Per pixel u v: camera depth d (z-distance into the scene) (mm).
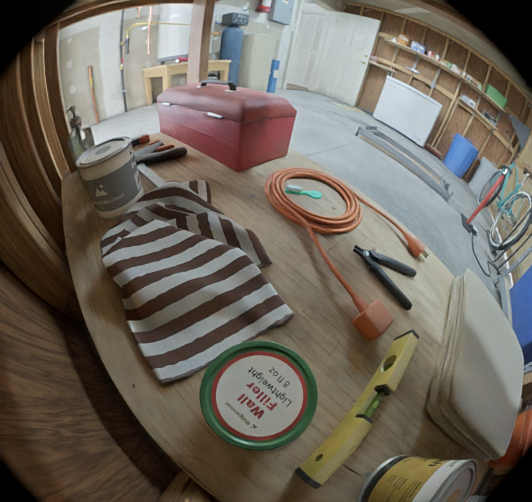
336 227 352
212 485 129
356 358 234
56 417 100
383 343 248
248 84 1767
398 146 1407
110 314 222
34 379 105
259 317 244
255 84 1798
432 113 1560
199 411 181
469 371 165
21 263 156
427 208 910
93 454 108
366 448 164
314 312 265
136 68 1064
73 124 253
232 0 795
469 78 743
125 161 254
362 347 243
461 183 1741
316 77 2690
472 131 1451
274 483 138
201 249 280
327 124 1421
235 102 313
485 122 1097
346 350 240
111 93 1104
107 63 794
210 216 304
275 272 292
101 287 240
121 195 285
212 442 162
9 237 121
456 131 1716
